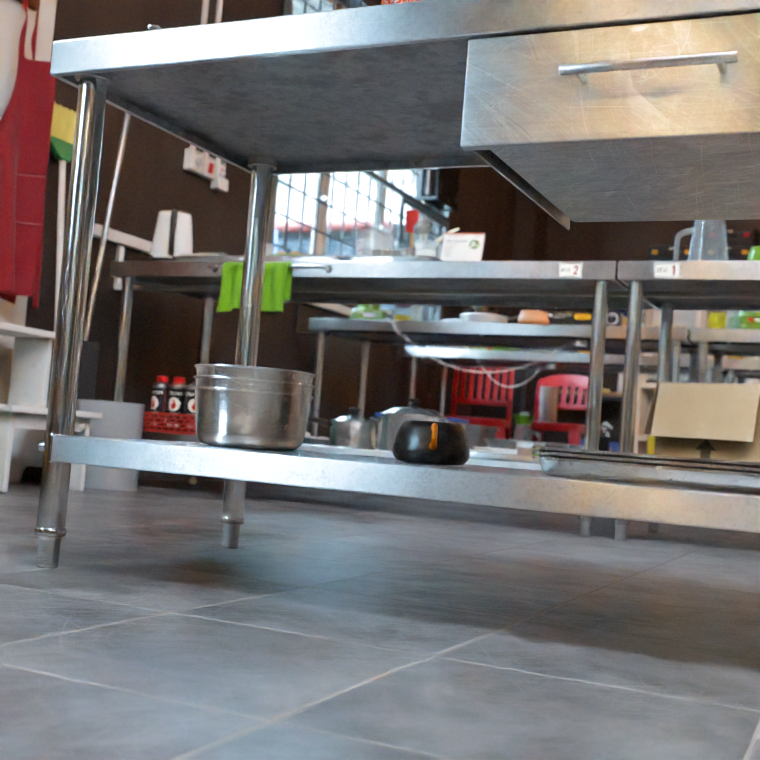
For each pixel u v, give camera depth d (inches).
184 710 33.77
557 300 146.16
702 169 54.81
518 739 33.43
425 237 278.43
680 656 50.15
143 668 39.10
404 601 60.75
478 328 189.70
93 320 157.05
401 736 32.73
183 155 175.22
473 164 77.61
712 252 308.08
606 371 251.83
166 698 35.07
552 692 40.42
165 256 152.23
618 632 55.72
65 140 147.68
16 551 69.36
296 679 39.26
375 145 76.60
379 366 248.06
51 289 148.80
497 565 83.67
